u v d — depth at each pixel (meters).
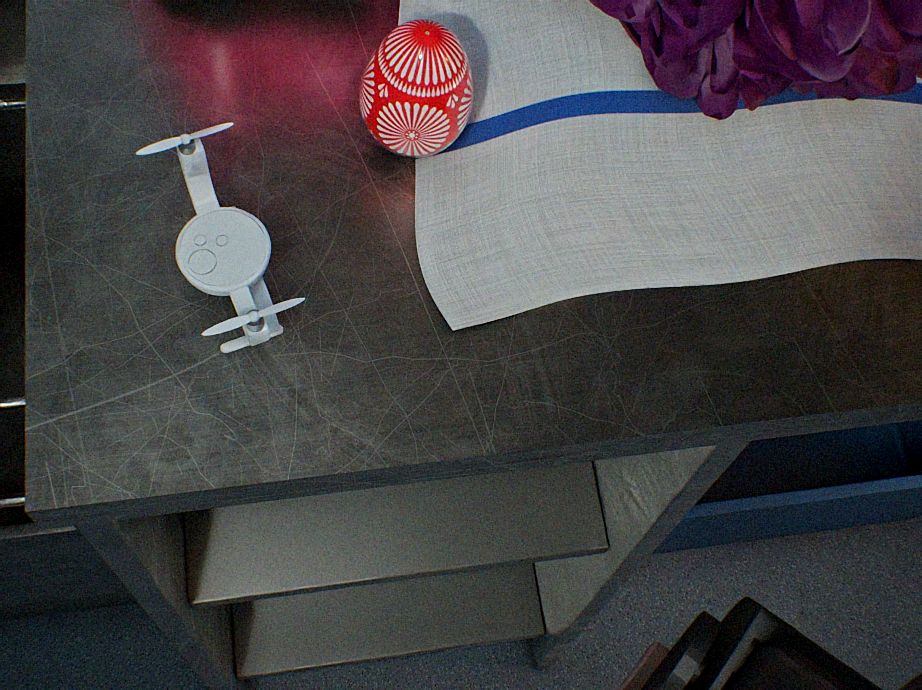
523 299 0.594
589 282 0.601
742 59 0.575
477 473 0.585
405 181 0.620
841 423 0.601
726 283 0.608
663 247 0.613
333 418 0.563
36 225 0.595
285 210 0.608
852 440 1.552
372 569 0.945
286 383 0.569
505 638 1.304
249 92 0.637
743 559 1.483
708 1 0.590
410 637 1.298
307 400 0.566
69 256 0.589
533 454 0.571
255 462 0.551
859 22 0.540
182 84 0.636
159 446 0.551
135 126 0.623
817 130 0.651
